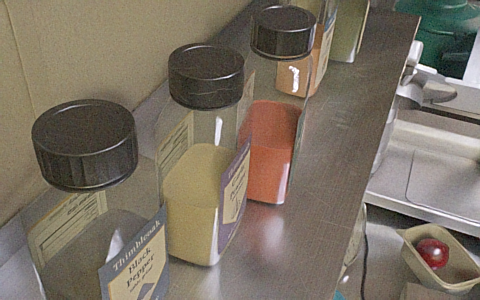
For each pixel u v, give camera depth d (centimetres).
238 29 91.3
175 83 39.6
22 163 47.7
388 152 151.1
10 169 46.5
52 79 48.3
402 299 113.0
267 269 49.8
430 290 112.7
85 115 33.3
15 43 42.8
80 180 31.2
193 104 39.8
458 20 177.9
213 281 48.3
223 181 42.9
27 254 49.7
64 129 31.9
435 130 151.4
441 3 181.2
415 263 123.5
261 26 46.2
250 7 94.2
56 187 31.9
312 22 47.2
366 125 70.9
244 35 91.3
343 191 59.6
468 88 126.3
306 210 56.7
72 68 50.6
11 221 47.9
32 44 44.3
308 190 59.3
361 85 79.6
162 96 69.6
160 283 43.2
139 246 37.3
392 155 150.1
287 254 51.5
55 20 46.5
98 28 52.8
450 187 139.4
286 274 49.5
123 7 56.0
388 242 132.3
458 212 131.8
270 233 53.6
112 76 57.6
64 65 49.3
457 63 184.4
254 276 49.1
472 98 132.7
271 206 56.8
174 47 70.3
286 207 56.8
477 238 135.8
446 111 159.4
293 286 48.4
